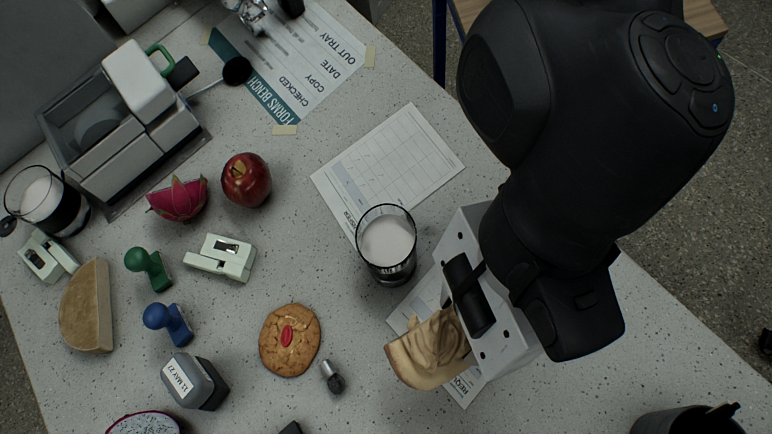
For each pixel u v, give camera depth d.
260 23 0.805
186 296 0.667
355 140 0.725
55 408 0.633
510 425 0.538
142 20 0.902
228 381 0.610
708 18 0.734
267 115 0.772
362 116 0.741
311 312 0.620
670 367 0.536
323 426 0.570
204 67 0.837
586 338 0.307
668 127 0.217
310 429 0.571
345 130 0.735
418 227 0.652
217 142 0.767
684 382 0.528
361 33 0.809
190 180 0.745
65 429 0.620
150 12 0.902
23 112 0.774
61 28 0.733
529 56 0.274
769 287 1.229
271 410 0.587
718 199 1.340
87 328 0.639
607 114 0.232
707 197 1.347
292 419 0.579
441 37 1.080
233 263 0.647
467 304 0.395
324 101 0.764
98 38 0.780
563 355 0.303
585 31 0.253
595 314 0.315
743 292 1.235
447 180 0.671
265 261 0.669
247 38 0.848
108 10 0.849
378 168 0.697
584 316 0.311
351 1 1.754
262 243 0.681
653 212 0.259
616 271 0.586
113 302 0.682
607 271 0.331
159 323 0.582
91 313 0.647
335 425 0.569
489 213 0.348
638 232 1.339
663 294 0.567
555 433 0.528
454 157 0.684
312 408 0.580
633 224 0.264
